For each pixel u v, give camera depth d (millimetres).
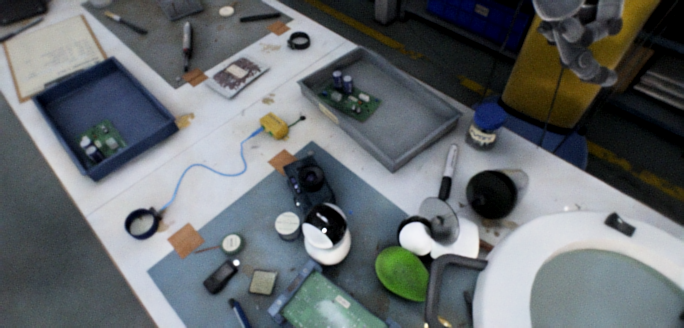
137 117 879
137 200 745
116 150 815
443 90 2024
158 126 859
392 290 583
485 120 720
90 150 766
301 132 834
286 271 643
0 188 1761
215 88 922
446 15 2185
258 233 688
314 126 843
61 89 919
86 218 726
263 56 1002
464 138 804
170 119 825
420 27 2374
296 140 821
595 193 710
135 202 743
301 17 1104
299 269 644
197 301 619
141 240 692
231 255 661
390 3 2293
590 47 1267
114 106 905
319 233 552
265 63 984
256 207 722
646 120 1718
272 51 1013
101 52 1039
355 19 2458
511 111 1641
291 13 1119
